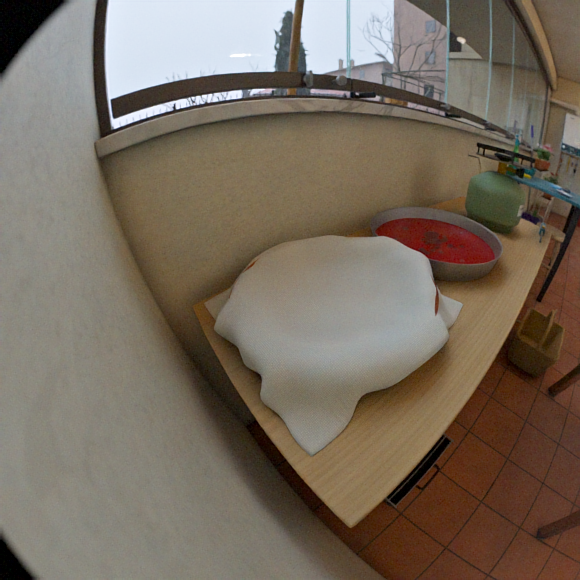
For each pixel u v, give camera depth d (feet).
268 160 1.405
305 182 1.698
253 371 1.058
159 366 0.717
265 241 1.735
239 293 1.219
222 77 1.030
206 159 1.126
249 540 0.384
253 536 0.422
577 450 2.045
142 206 0.993
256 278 1.380
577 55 3.208
